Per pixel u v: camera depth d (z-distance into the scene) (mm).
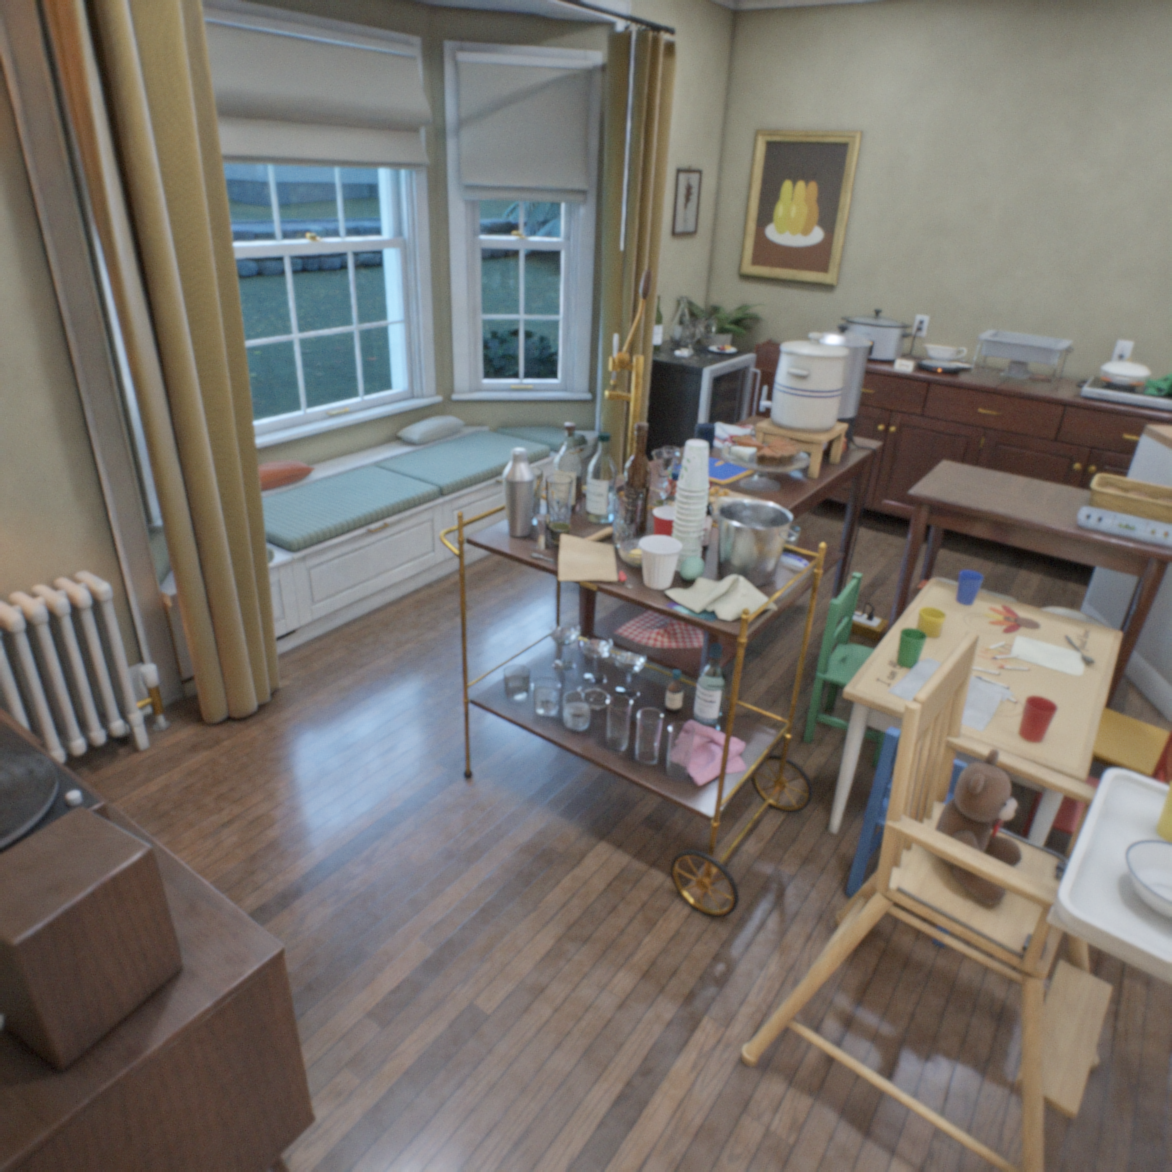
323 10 3291
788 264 4937
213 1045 1221
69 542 2506
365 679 3115
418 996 1942
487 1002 1935
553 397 4533
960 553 4428
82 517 2516
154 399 2288
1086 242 4060
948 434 4238
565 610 3669
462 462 4000
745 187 4933
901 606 3146
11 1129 1027
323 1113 1694
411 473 3830
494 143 3940
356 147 3510
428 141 3900
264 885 2217
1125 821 1482
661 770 2255
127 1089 1111
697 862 2358
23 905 1031
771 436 3017
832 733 2937
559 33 3819
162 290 2191
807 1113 1736
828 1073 1816
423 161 3790
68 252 2262
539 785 2623
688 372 4375
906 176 4418
